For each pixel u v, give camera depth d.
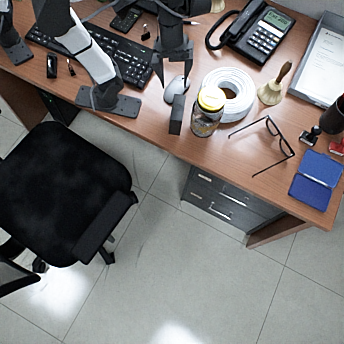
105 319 1.423
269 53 0.994
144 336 1.404
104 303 1.446
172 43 0.730
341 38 1.063
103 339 1.394
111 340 1.394
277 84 0.916
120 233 1.562
